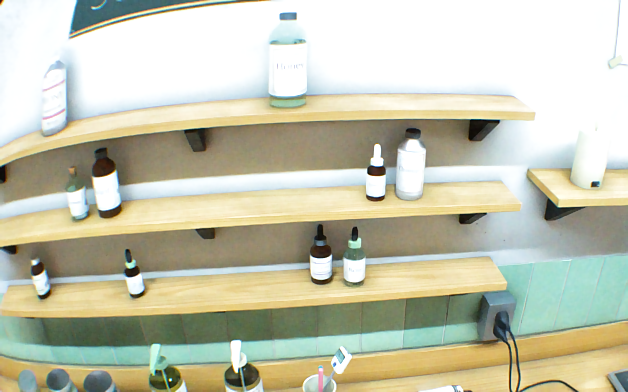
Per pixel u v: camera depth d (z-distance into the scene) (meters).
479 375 1.454
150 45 0.887
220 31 0.910
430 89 1.060
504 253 1.312
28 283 1.068
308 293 1.135
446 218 1.226
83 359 1.219
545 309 1.437
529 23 1.020
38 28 0.719
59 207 1.002
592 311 1.484
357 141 1.088
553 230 1.307
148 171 1.020
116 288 1.098
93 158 0.971
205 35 0.907
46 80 0.771
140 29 0.862
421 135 1.109
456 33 1.007
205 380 1.307
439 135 1.117
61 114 0.840
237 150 1.043
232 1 0.884
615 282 1.446
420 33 0.995
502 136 1.147
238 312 1.240
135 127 0.856
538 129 1.154
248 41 0.934
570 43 1.059
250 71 0.966
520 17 1.010
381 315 1.329
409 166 1.044
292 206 1.038
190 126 0.882
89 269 1.098
